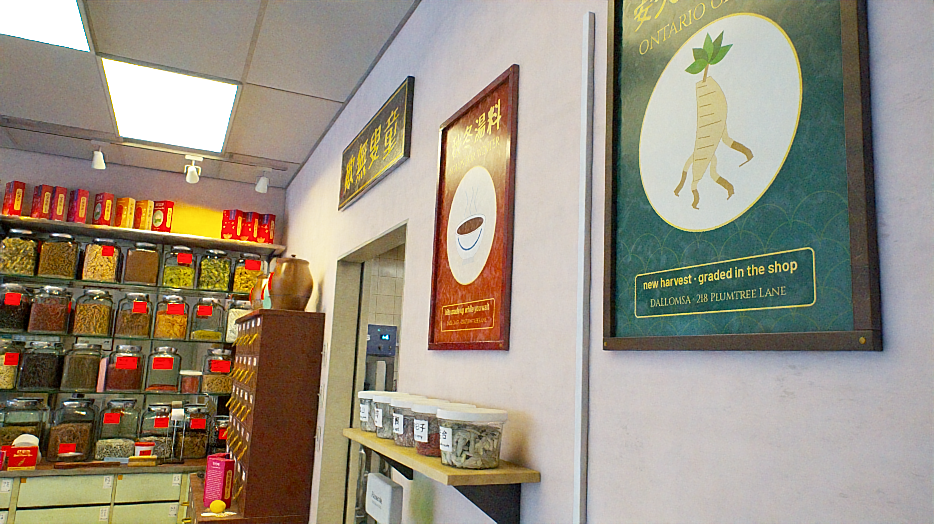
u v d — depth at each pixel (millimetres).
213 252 4652
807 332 775
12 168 4420
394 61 2633
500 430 1484
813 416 776
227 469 3236
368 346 4588
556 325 1313
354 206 3004
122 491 3993
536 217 1434
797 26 848
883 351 709
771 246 847
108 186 4640
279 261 3419
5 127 4003
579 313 1214
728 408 892
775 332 828
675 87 1050
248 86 3219
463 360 1711
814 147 805
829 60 799
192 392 4479
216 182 4940
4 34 2778
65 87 3345
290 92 3259
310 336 3280
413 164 2269
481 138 1738
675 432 979
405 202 2308
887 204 722
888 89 735
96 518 3923
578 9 1364
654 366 1036
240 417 3622
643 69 1131
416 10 2426
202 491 3604
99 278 4323
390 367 4637
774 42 879
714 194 948
